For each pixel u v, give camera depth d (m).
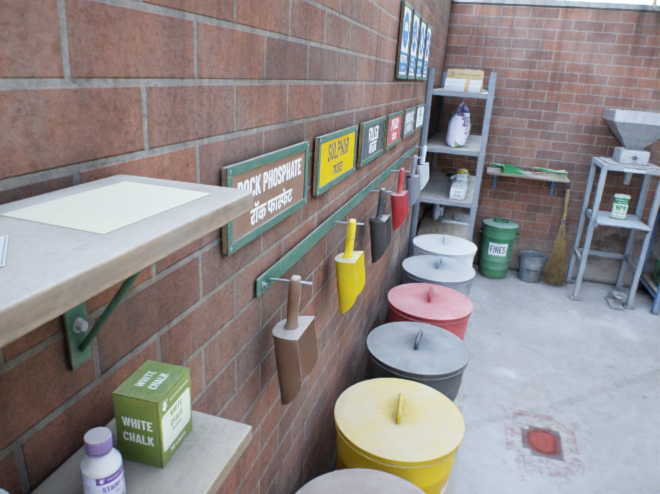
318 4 1.132
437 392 1.766
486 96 3.337
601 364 3.305
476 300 4.182
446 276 2.802
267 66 0.921
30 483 0.508
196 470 0.547
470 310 2.421
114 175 0.569
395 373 1.917
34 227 0.372
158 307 0.695
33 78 0.444
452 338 2.133
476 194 3.543
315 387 1.637
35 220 0.385
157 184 0.527
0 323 0.250
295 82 1.068
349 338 2.076
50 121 0.470
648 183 4.018
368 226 2.115
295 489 1.582
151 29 0.591
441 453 1.475
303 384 1.489
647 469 2.383
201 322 0.823
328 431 1.945
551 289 4.501
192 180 0.732
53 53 0.461
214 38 0.730
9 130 0.429
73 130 0.500
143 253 0.358
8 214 0.396
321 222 1.420
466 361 1.976
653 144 4.247
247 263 0.967
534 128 4.488
